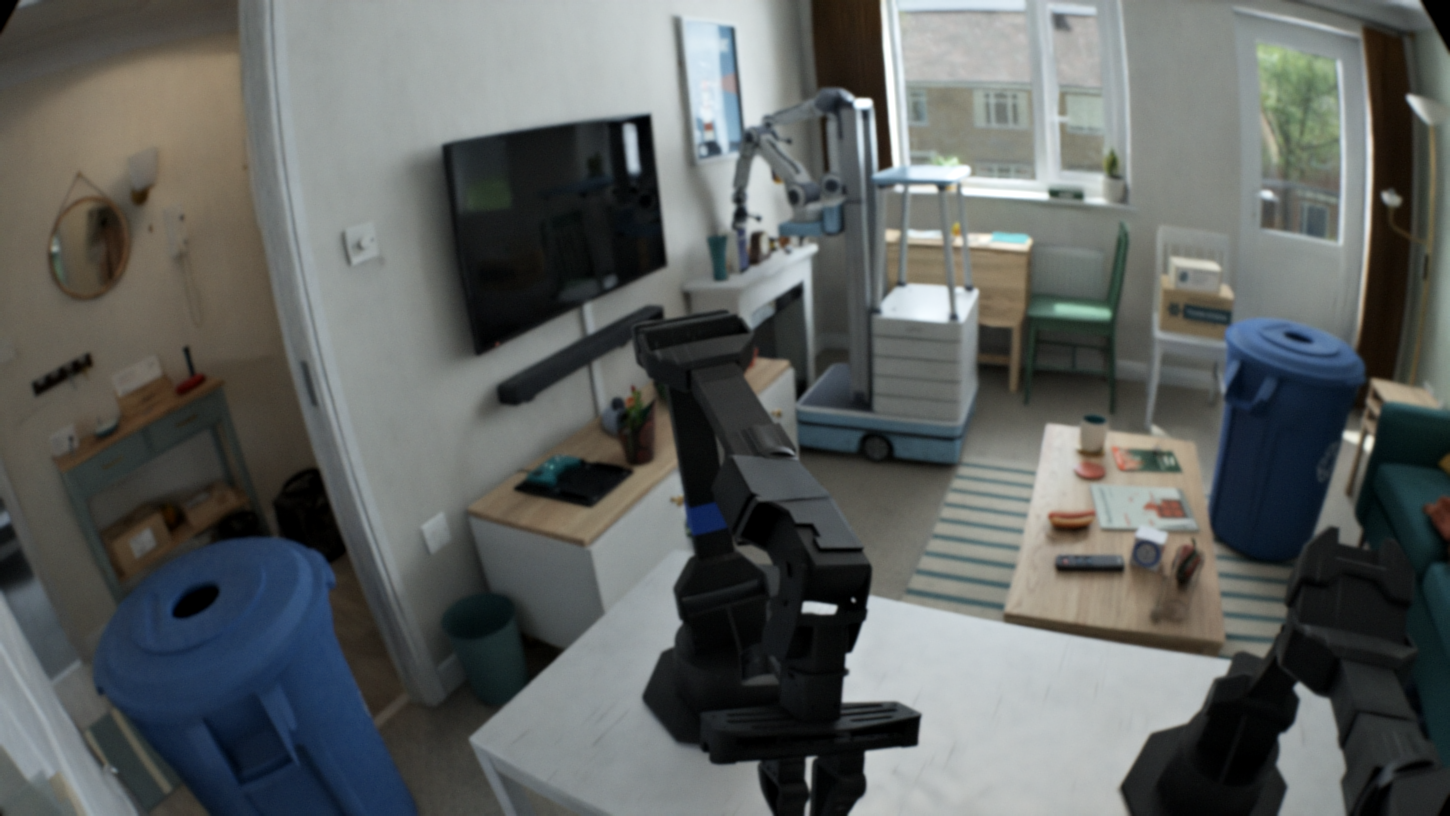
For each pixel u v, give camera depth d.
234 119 2.357
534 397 2.191
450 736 1.783
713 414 0.605
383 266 1.627
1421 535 1.305
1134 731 0.695
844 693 0.840
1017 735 0.733
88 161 1.773
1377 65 2.058
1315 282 2.923
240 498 2.478
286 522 2.487
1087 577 1.469
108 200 1.887
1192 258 2.983
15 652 0.587
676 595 0.798
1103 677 0.786
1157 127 2.977
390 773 1.390
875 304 2.767
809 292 3.462
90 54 1.618
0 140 1.363
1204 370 3.336
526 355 2.143
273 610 1.111
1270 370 1.799
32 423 1.722
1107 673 0.791
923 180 2.474
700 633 0.803
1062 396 3.446
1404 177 2.211
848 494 2.809
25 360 1.669
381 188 1.578
